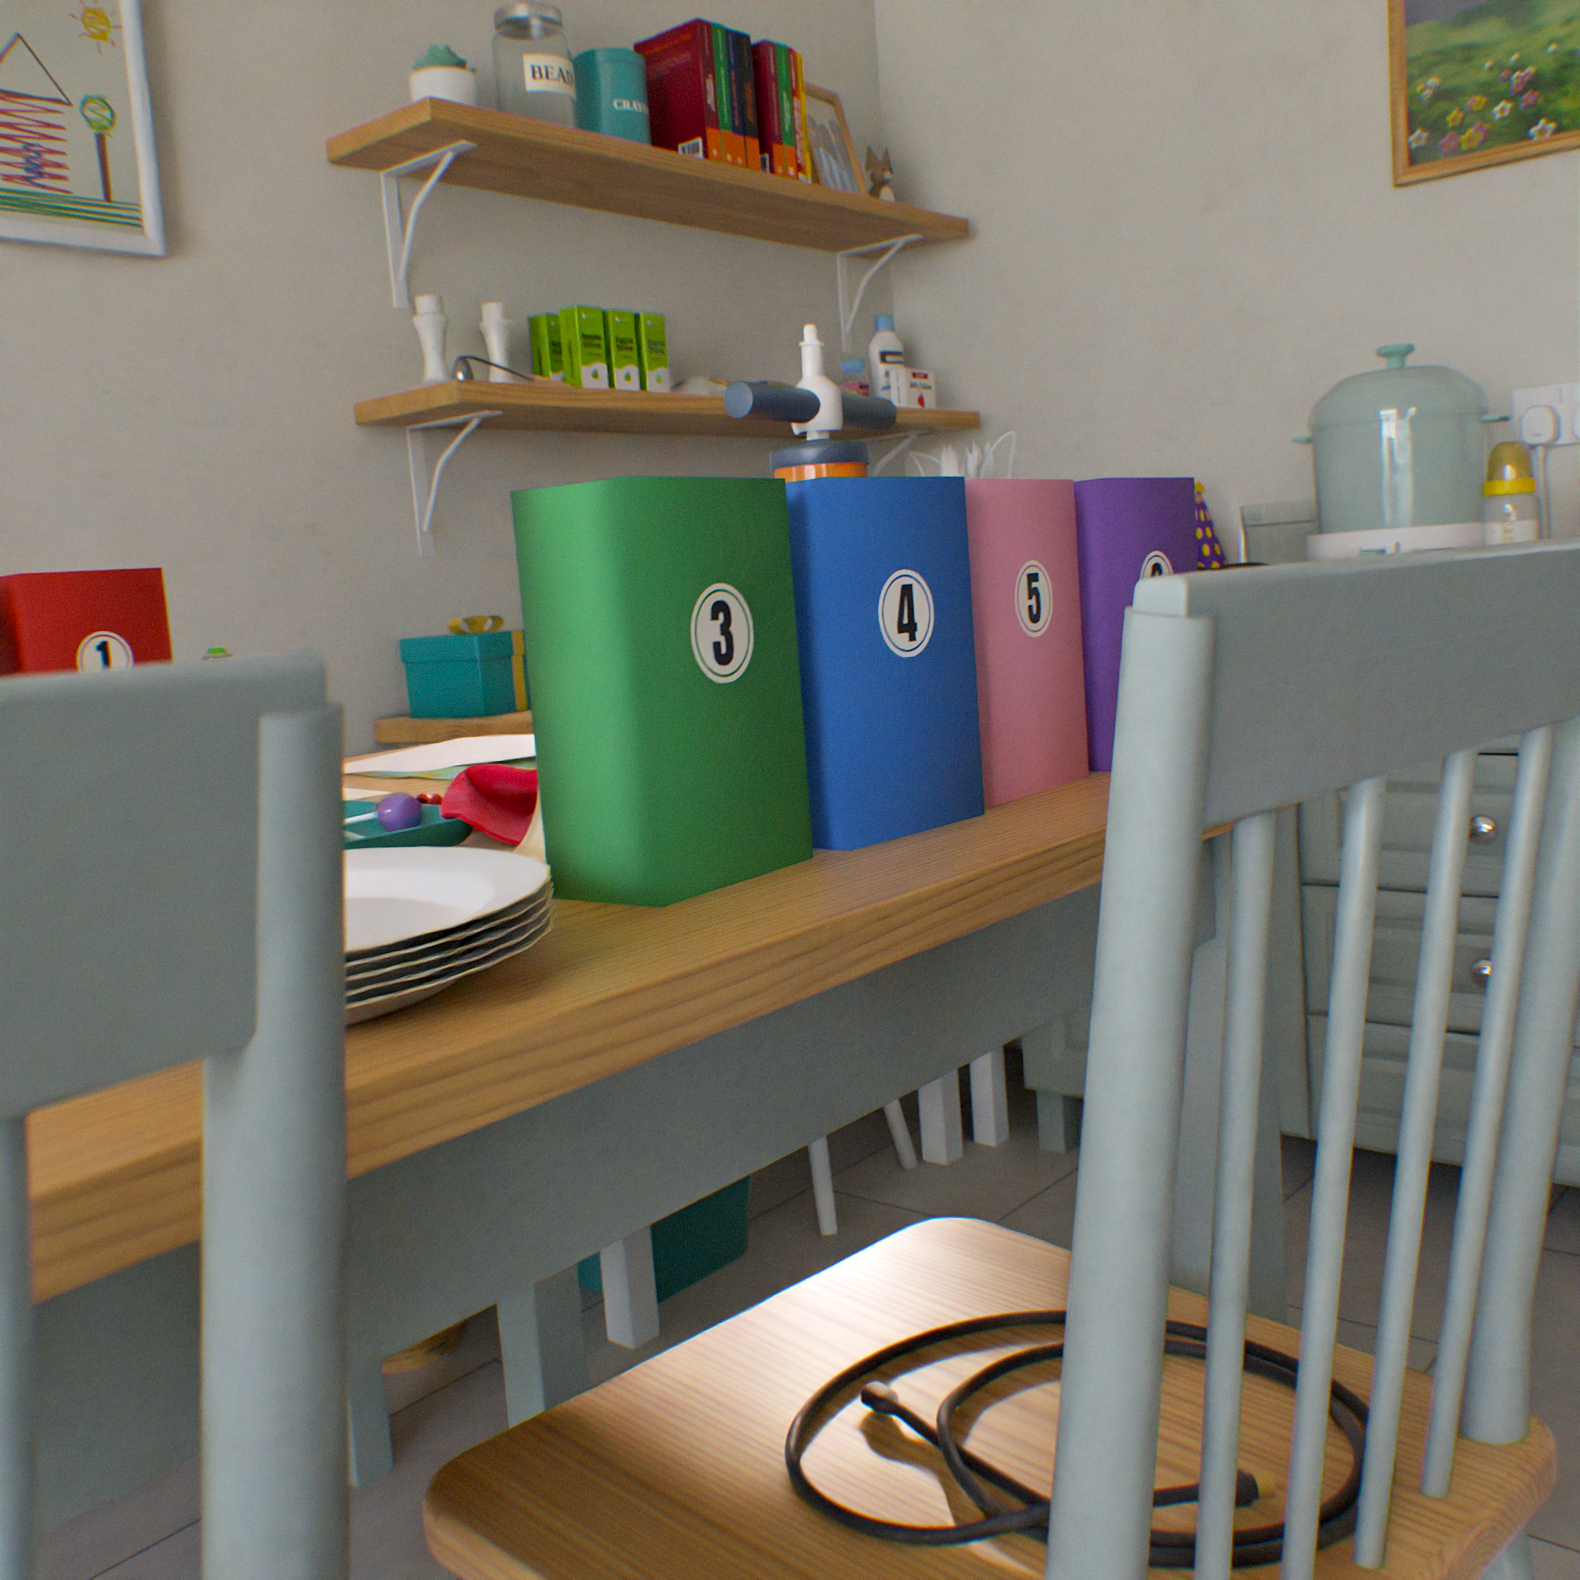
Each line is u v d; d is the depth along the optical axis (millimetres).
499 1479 772
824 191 2331
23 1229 272
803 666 784
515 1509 745
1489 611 564
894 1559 686
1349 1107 560
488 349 2018
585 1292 1997
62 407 1680
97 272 1706
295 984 300
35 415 1658
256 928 296
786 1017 686
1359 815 537
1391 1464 647
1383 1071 1976
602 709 681
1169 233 2464
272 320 1869
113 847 270
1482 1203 675
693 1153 642
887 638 795
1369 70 2237
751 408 1062
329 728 297
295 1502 321
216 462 1818
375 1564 1460
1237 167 2380
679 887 684
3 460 1634
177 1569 1475
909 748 811
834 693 770
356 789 1210
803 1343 886
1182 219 2447
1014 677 904
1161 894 438
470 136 1861
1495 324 2176
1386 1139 1985
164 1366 467
